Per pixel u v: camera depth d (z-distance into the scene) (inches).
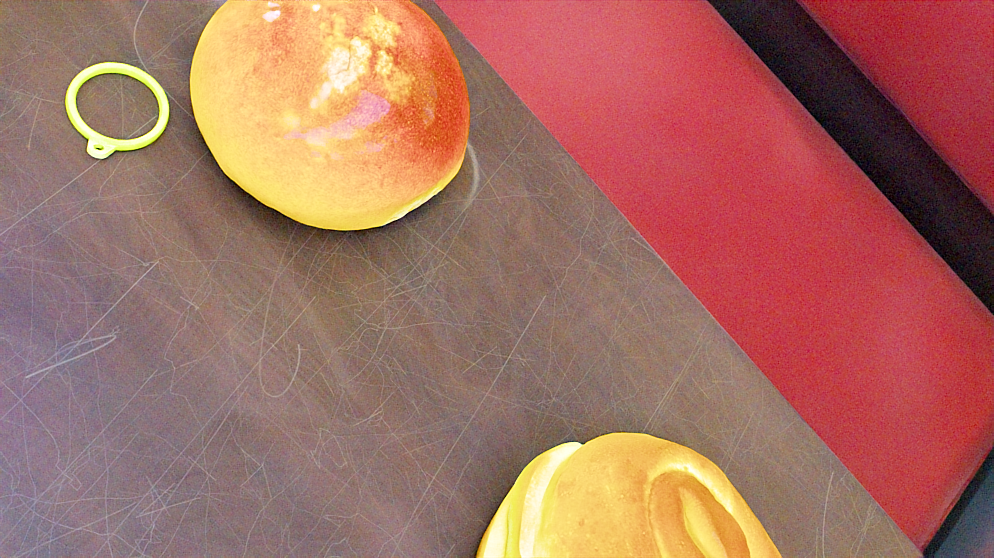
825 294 36.16
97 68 15.65
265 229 15.76
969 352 37.77
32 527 12.80
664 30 38.59
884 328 36.56
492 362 16.33
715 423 17.52
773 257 35.94
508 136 18.39
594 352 17.17
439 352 16.04
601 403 16.80
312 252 15.91
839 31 36.76
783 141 38.63
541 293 17.25
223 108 14.84
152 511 13.43
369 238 16.41
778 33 40.52
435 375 15.84
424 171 15.51
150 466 13.65
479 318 16.58
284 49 14.70
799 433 18.14
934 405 35.97
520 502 14.23
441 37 16.16
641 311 17.91
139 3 16.58
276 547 13.85
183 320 14.66
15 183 14.55
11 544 12.64
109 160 15.24
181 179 15.57
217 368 14.56
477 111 18.36
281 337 15.13
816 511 17.57
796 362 34.32
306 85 14.63
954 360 37.26
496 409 16.01
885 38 35.65
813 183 38.32
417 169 15.40
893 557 17.80
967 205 39.08
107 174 15.14
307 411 14.81
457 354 16.15
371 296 15.99
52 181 14.77
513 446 15.85
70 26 15.92
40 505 12.94
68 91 15.31
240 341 14.86
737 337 33.79
